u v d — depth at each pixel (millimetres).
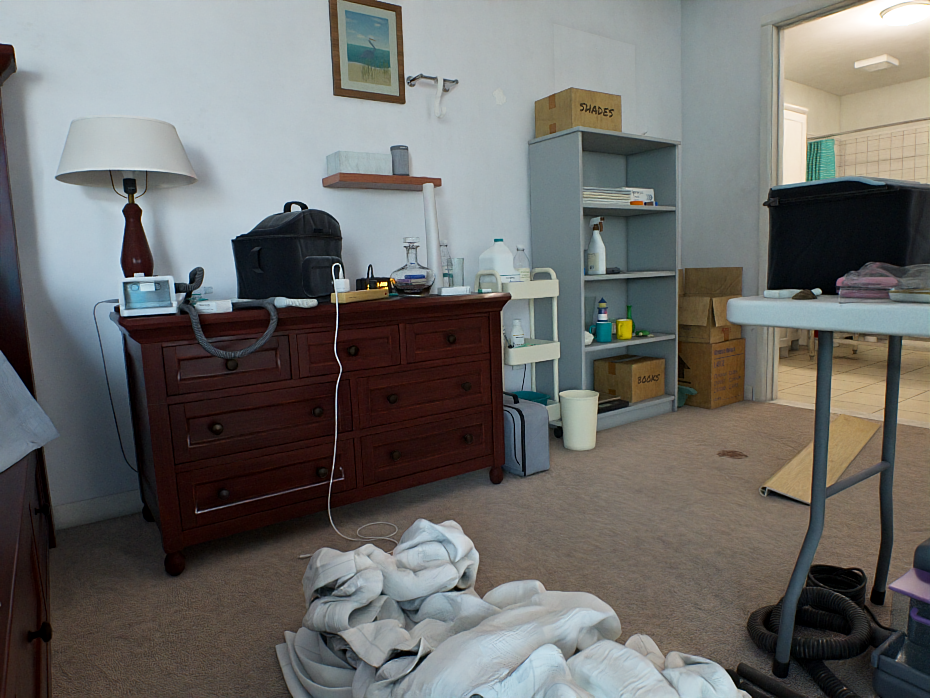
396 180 2429
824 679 1108
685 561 1650
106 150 1686
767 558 1643
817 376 1111
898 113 5735
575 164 2742
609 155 3295
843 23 4182
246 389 1733
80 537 1938
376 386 1971
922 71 5319
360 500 1971
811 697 1107
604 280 3356
